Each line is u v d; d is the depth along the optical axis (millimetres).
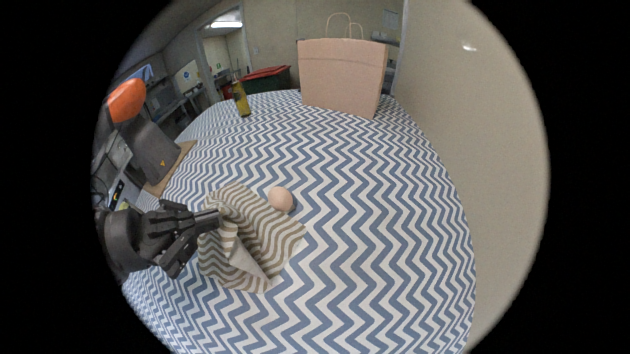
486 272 82
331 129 414
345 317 131
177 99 1507
